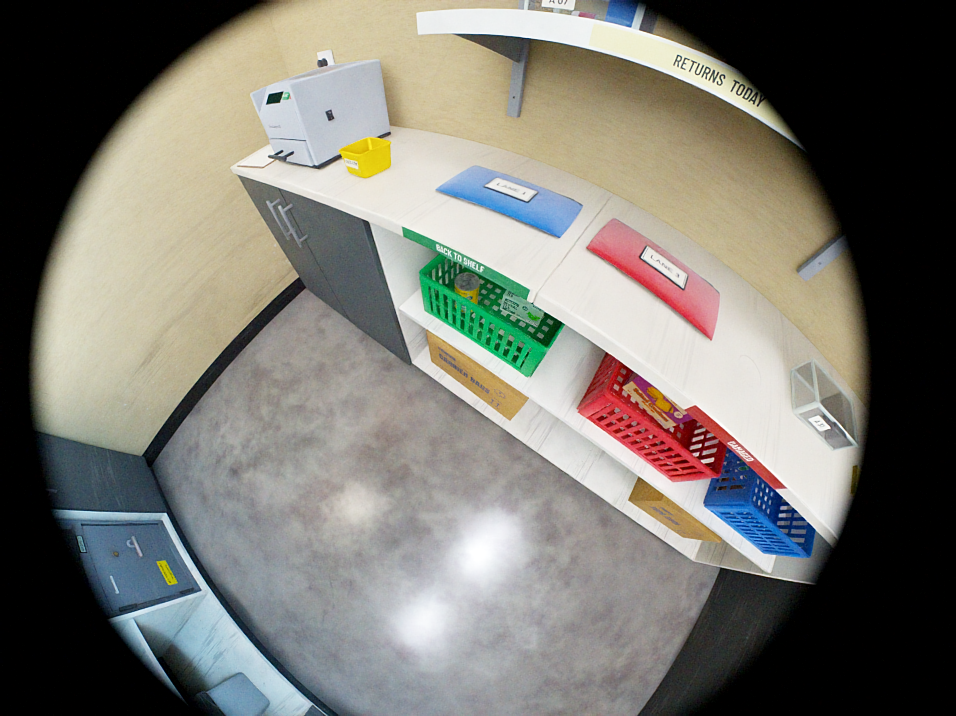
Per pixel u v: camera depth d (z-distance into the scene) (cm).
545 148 51.4
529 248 40.1
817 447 24.5
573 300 35.8
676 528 81.6
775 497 53.6
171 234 70.9
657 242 42.7
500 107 48.1
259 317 136.5
